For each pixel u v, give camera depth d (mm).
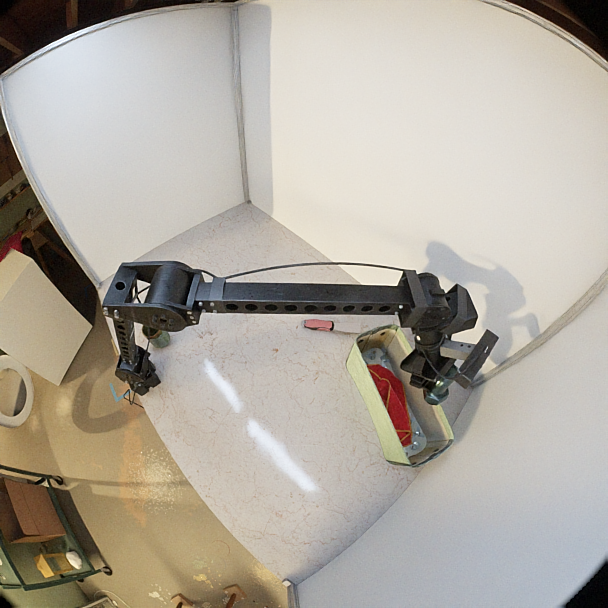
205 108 768
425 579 175
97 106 484
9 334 897
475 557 148
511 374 503
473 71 252
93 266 873
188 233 1122
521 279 434
